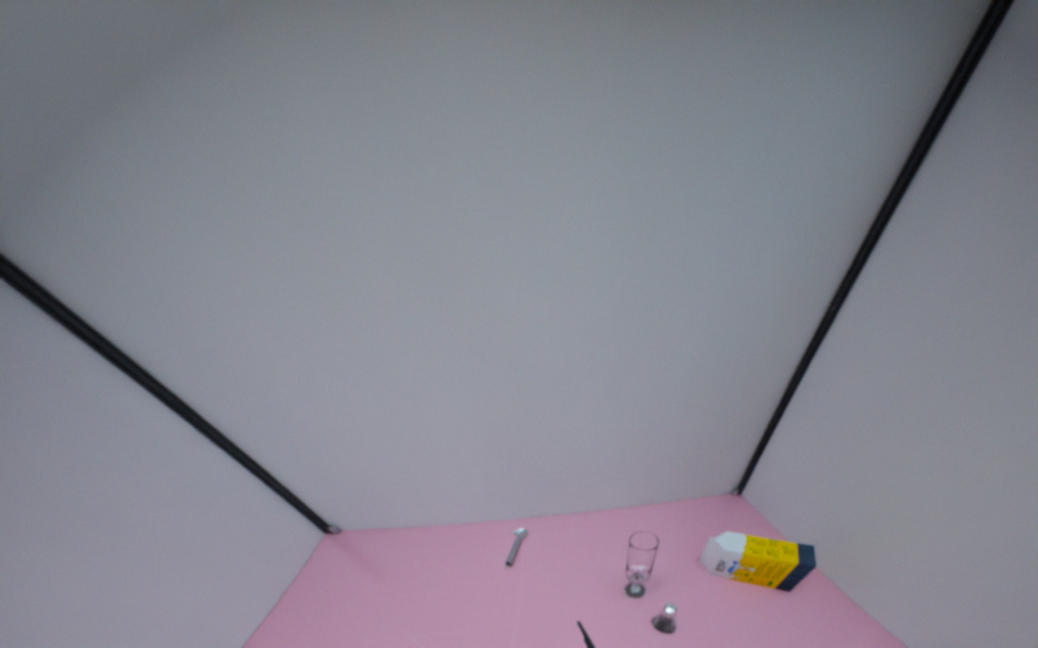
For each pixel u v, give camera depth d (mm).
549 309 553
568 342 588
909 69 515
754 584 700
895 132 543
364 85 430
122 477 521
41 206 483
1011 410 466
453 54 425
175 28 417
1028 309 461
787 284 612
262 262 500
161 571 521
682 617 636
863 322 615
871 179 563
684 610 649
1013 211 479
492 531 837
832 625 622
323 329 542
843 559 670
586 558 764
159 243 494
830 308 655
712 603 663
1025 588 465
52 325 529
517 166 467
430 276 512
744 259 572
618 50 441
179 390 594
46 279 520
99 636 463
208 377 581
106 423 530
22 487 456
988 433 481
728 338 643
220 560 585
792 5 459
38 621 435
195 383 587
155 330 546
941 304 526
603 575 723
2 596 424
